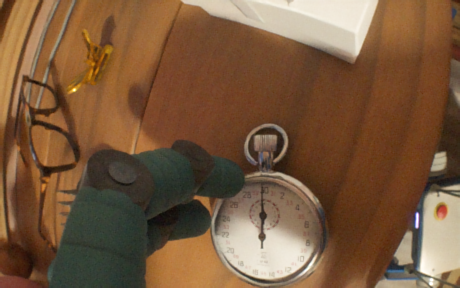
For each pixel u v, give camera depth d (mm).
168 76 141
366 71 91
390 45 85
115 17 176
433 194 432
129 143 156
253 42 117
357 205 92
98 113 176
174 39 141
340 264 93
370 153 91
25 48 281
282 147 109
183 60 137
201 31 132
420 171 79
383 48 87
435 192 421
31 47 291
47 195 232
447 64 72
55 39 246
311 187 102
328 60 99
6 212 317
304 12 67
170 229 75
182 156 70
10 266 238
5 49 241
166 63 143
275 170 110
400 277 532
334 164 98
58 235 219
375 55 89
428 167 78
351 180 94
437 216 425
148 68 150
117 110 163
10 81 269
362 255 89
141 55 154
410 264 448
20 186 304
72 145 191
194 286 129
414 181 80
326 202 99
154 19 151
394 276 547
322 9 64
